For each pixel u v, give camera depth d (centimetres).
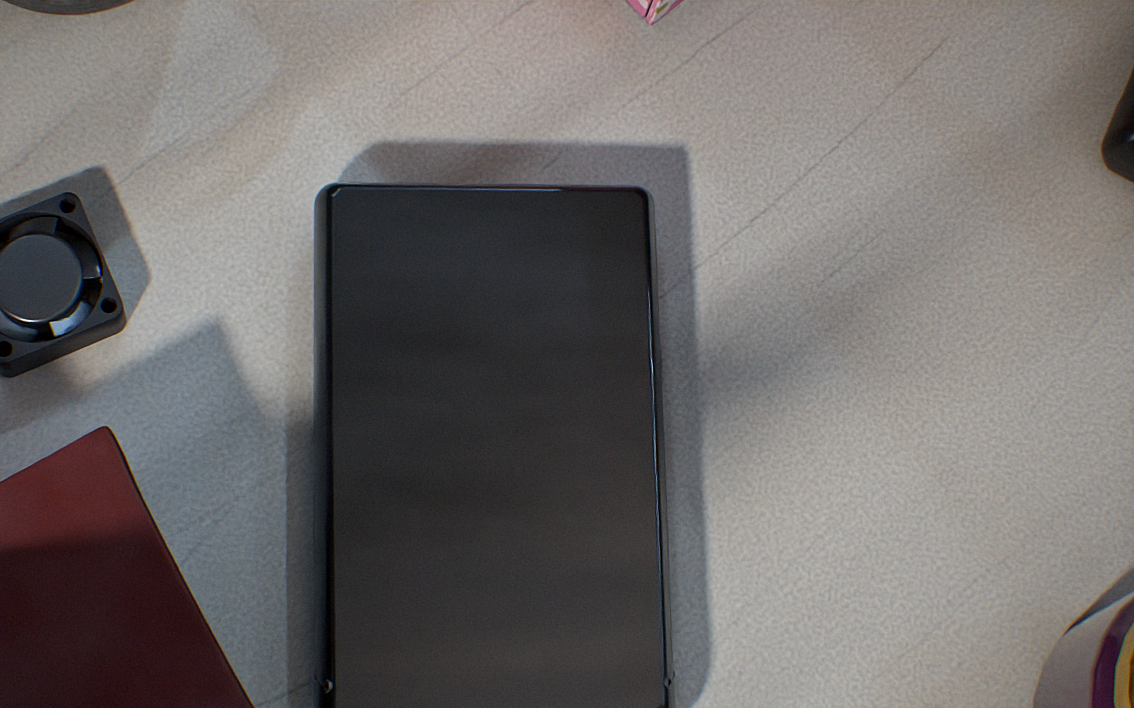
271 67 58.1
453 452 53.6
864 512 56.8
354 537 52.8
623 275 55.2
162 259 56.5
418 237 54.9
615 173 58.4
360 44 58.6
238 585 54.6
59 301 54.5
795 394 57.4
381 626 52.4
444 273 54.7
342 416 53.5
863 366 57.8
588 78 59.0
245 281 56.6
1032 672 56.3
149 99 57.5
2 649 48.7
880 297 58.4
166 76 57.7
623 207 55.7
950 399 57.9
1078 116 60.4
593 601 53.1
